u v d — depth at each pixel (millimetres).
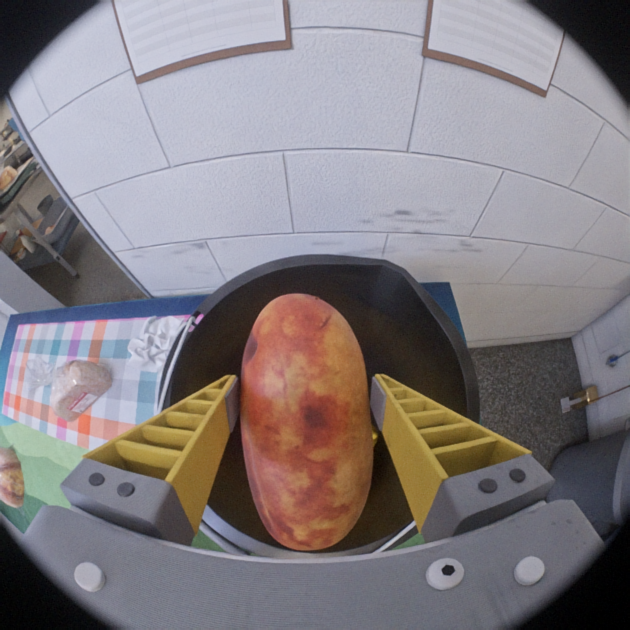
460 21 166
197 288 765
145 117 300
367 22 199
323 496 88
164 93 272
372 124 347
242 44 223
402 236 579
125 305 616
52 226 1406
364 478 97
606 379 894
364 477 97
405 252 629
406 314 321
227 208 503
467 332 1093
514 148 337
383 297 335
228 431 96
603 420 855
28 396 488
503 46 177
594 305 862
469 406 235
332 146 387
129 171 388
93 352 555
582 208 411
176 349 274
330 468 89
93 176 374
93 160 343
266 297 343
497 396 1149
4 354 550
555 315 954
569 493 672
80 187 388
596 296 784
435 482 52
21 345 566
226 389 99
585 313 942
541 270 658
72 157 320
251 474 104
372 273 323
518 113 274
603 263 577
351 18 196
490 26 156
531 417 1073
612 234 450
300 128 357
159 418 74
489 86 250
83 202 424
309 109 327
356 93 301
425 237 577
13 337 582
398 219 533
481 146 352
